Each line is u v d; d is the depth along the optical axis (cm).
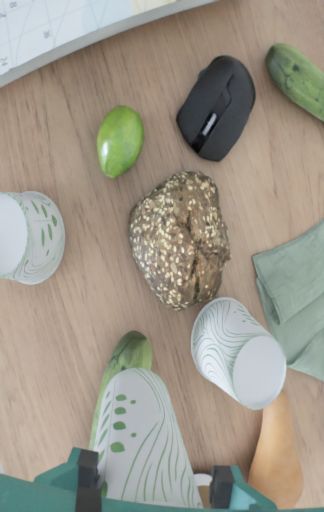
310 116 40.7
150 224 35.0
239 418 40.0
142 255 35.7
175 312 38.8
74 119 37.0
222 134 36.7
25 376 36.7
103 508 11.8
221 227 37.5
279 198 40.2
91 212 37.4
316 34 40.7
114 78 37.5
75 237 37.3
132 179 38.0
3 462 36.4
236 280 39.6
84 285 37.5
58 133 36.8
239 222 39.6
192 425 39.2
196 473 38.1
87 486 15.8
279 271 39.2
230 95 35.6
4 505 10.8
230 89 35.5
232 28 39.2
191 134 37.3
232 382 28.3
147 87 38.0
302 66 35.5
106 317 37.8
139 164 38.0
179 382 39.0
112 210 37.7
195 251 34.5
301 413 41.1
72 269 37.3
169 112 38.4
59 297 37.1
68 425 37.4
